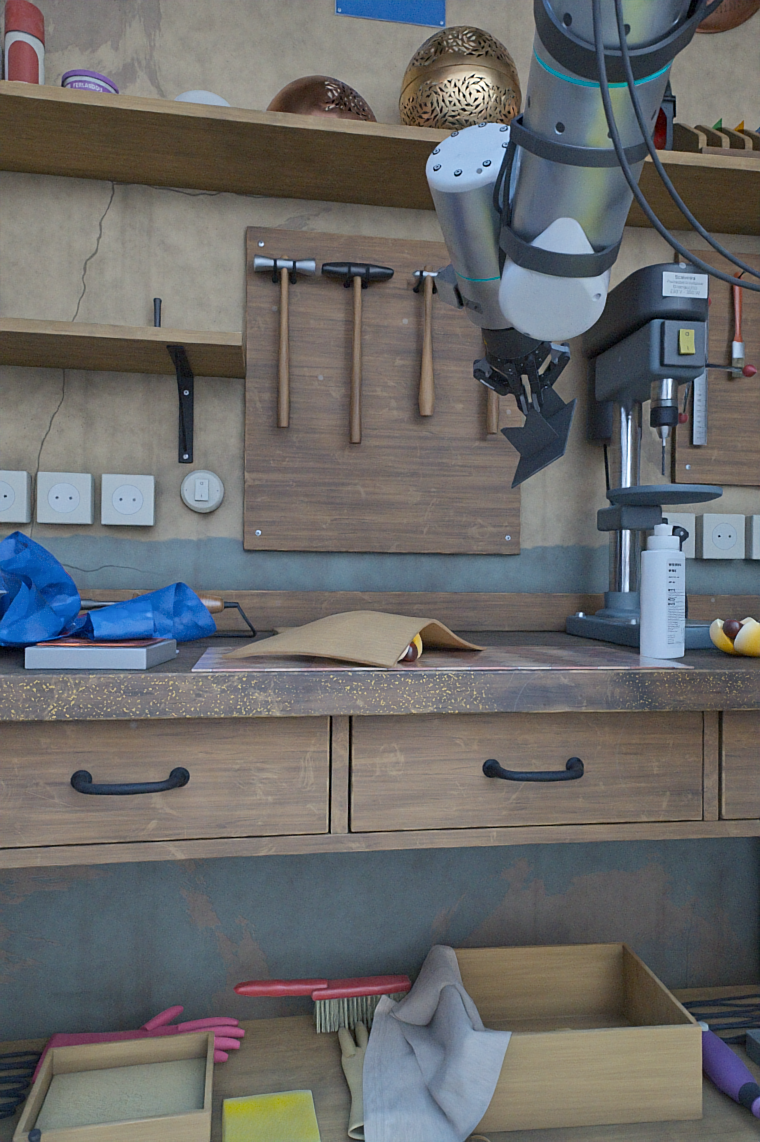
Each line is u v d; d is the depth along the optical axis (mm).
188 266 1351
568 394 1457
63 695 748
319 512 1367
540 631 1425
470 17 1430
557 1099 1032
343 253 1375
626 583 1327
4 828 782
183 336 1155
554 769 871
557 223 662
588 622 1258
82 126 1172
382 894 1400
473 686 810
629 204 668
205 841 816
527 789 866
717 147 1298
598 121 585
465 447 1408
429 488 1397
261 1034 1228
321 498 1367
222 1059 1147
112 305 1332
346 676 790
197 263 1354
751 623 947
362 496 1379
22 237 1310
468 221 802
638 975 1228
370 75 1401
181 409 1273
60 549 1318
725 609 1477
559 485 1454
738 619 1481
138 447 1337
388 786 842
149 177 1315
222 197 1361
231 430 1362
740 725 905
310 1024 1255
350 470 1375
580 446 1460
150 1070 1076
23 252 1311
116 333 1140
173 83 1349
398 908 1404
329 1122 1036
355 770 836
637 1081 1045
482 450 1413
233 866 1360
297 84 1195
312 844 833
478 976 1257
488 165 762
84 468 1324
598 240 676
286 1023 1257
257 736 820
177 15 1351
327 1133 1016
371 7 1400
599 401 1359
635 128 596
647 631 964
